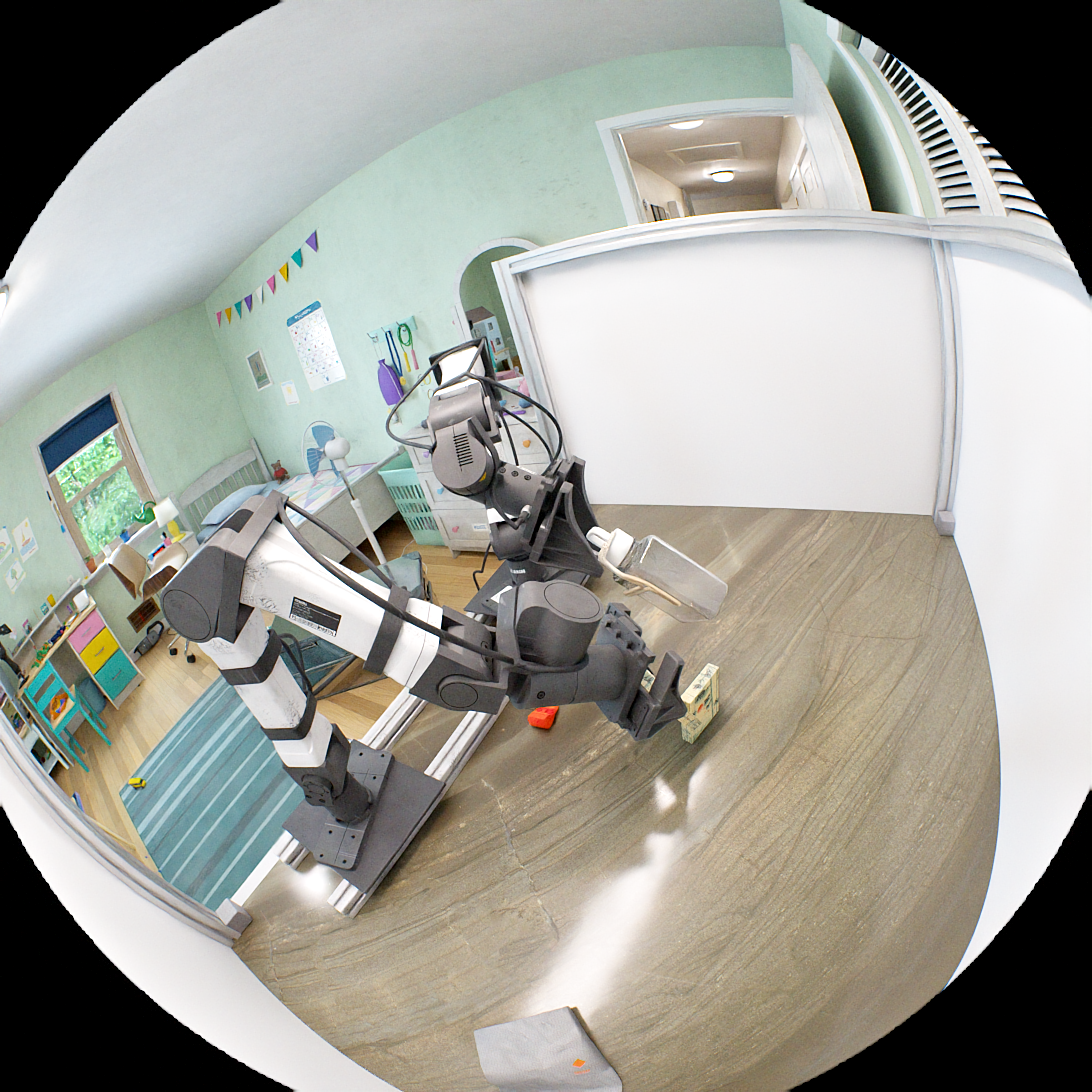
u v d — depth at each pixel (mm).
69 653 2184
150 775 1681
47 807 186
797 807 436
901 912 254
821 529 857
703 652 697
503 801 565
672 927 363
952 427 632
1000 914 106
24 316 754
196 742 1879
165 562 2698
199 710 2110
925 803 353
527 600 384
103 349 2332
